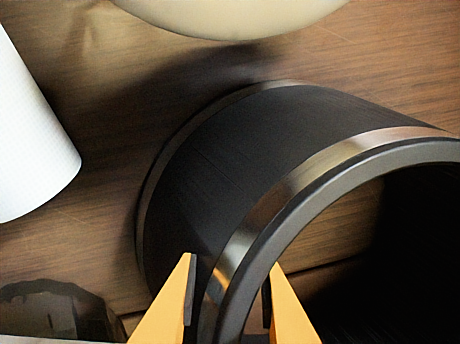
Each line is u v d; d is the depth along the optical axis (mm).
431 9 312
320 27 302
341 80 310
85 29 279
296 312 183
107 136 293
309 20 230
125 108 291
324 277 336
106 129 292
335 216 328
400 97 320
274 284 200
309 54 304
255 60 299
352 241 334
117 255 308
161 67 290
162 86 293
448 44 319
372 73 313
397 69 316
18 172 243
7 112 238
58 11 275
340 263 337
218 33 228
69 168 255
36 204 247
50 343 133
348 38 306
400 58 315
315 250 330
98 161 295
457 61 322
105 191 299
